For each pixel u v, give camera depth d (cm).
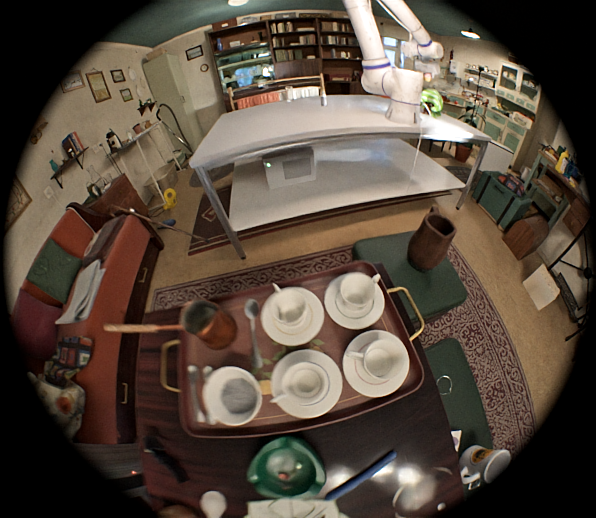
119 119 133.8
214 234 142.4
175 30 126.7
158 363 30.6
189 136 273.6
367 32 48.1
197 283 115.2
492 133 193.0
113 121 124.3
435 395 22.6
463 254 105.8
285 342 30.8
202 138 316.8
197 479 16.2
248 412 23.0
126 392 60.7
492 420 42.3
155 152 222.4
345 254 116.8
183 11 83.3
